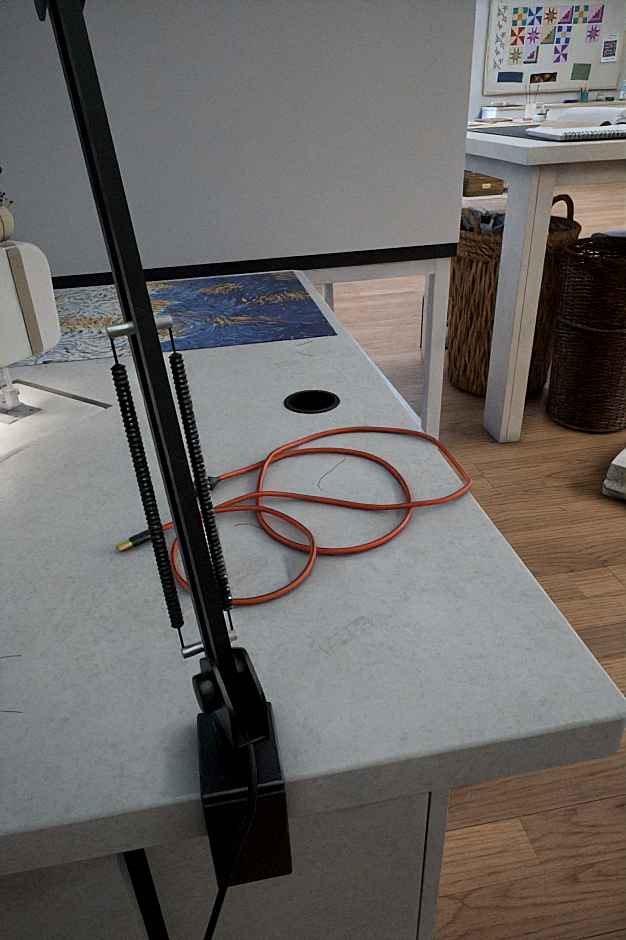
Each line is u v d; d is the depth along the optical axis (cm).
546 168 185.6
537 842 109.3
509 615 49.9
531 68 745.7
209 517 38.0
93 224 139.6
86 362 100.4
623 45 750.6
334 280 157.2
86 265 143.2
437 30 134.7
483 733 41.1
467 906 101.3
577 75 757.7
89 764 40.3
